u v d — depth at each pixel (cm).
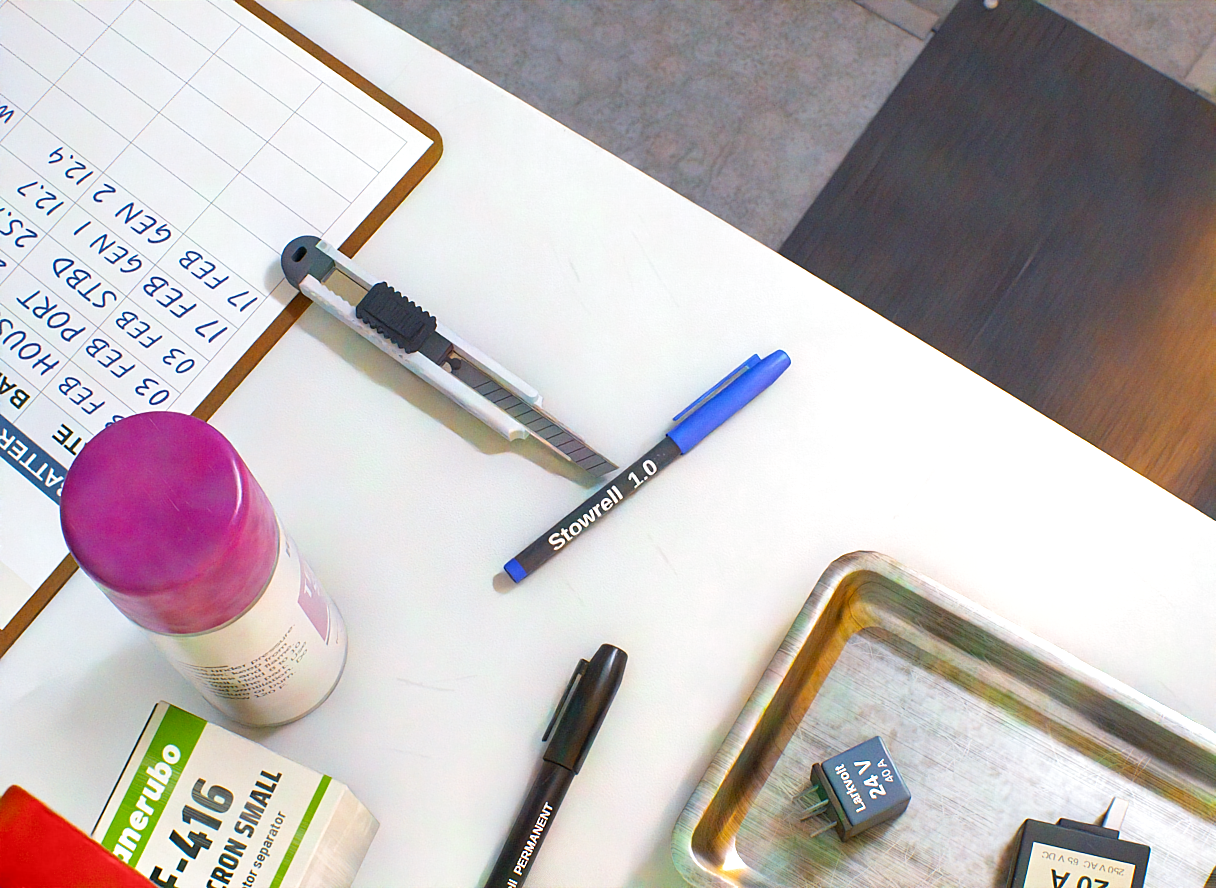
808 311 96.8
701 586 93.0
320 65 101.4
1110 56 195.6
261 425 96.3
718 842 88.9
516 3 200.4
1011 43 196.4
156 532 73.9
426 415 96.1
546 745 91.2
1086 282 188.7
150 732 83.5
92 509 74.2
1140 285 188.2
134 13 102.9
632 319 97.1
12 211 99.8
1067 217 190.7
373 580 93.8
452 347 95.9
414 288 98.0
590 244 98.3
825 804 87.5
